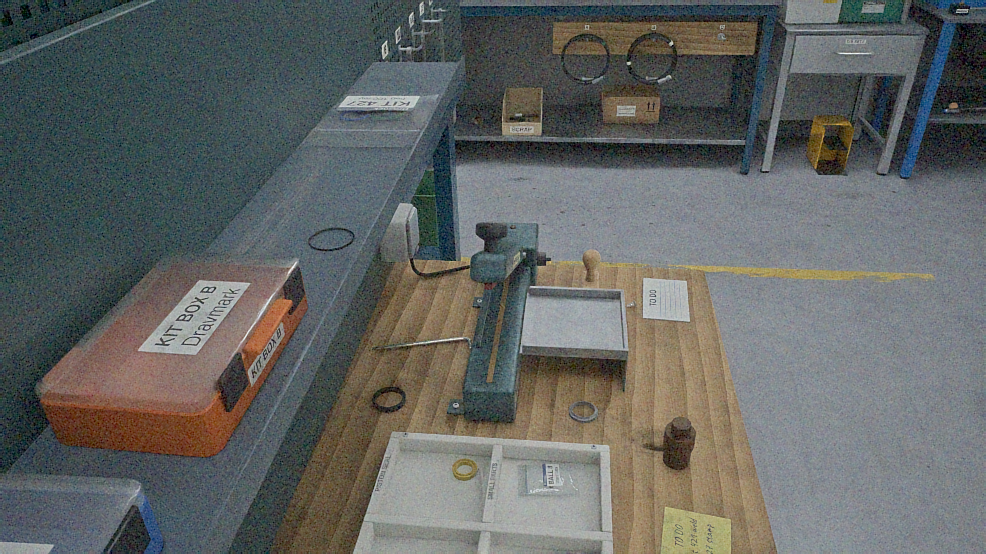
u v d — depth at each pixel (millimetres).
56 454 452
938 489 2028
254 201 755
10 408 443
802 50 3503
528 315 1128
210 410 433
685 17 4023
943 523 1931
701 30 3603
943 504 1984
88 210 507
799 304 2817
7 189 434
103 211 523
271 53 799
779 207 3521
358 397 1070
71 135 487
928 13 3867
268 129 799
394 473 934
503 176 3928
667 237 3300
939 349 2556
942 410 2295
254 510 800
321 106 962
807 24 3559
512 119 4119
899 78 4056
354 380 1104
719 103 4248
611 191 3729
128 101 547
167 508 413
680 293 1276
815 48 3491
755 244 3222
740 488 904
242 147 738
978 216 3383
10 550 336
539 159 4113
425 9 1850
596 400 1049
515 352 1050
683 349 1145
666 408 1031
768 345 2604
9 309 439
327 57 977
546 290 1170
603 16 4072
